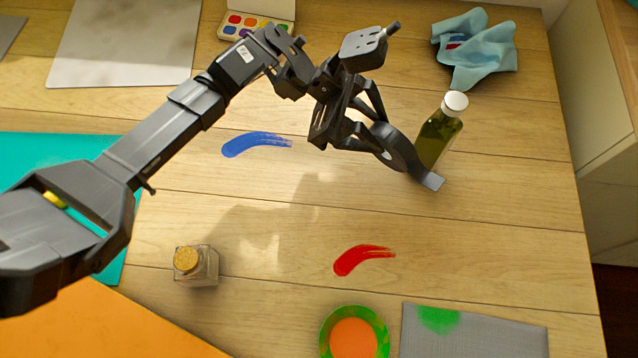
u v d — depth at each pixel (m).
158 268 0.592
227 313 0.561
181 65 0.754
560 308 0.569
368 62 0.407
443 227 0.621
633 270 1.328
